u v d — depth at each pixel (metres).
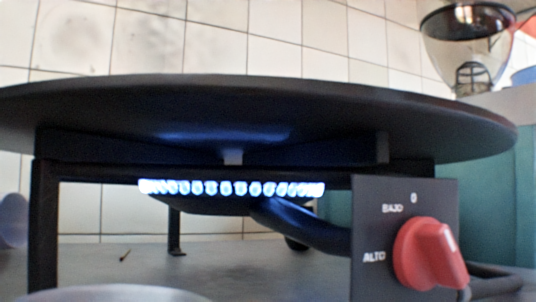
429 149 0.359
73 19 0.749
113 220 0.760
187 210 0.408
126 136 0.310
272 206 0.353
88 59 0.759
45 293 0.134
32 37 0.709
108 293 0.151
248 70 0.932
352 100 0.185
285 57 0.986
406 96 0.192
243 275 0.478
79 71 0.749
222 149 0.391
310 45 1.027
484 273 0.413
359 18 1.122
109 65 0.781
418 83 1.223
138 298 0.153
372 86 0.186
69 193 0.724
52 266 0.256
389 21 1.184
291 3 1.009
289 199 0.387
